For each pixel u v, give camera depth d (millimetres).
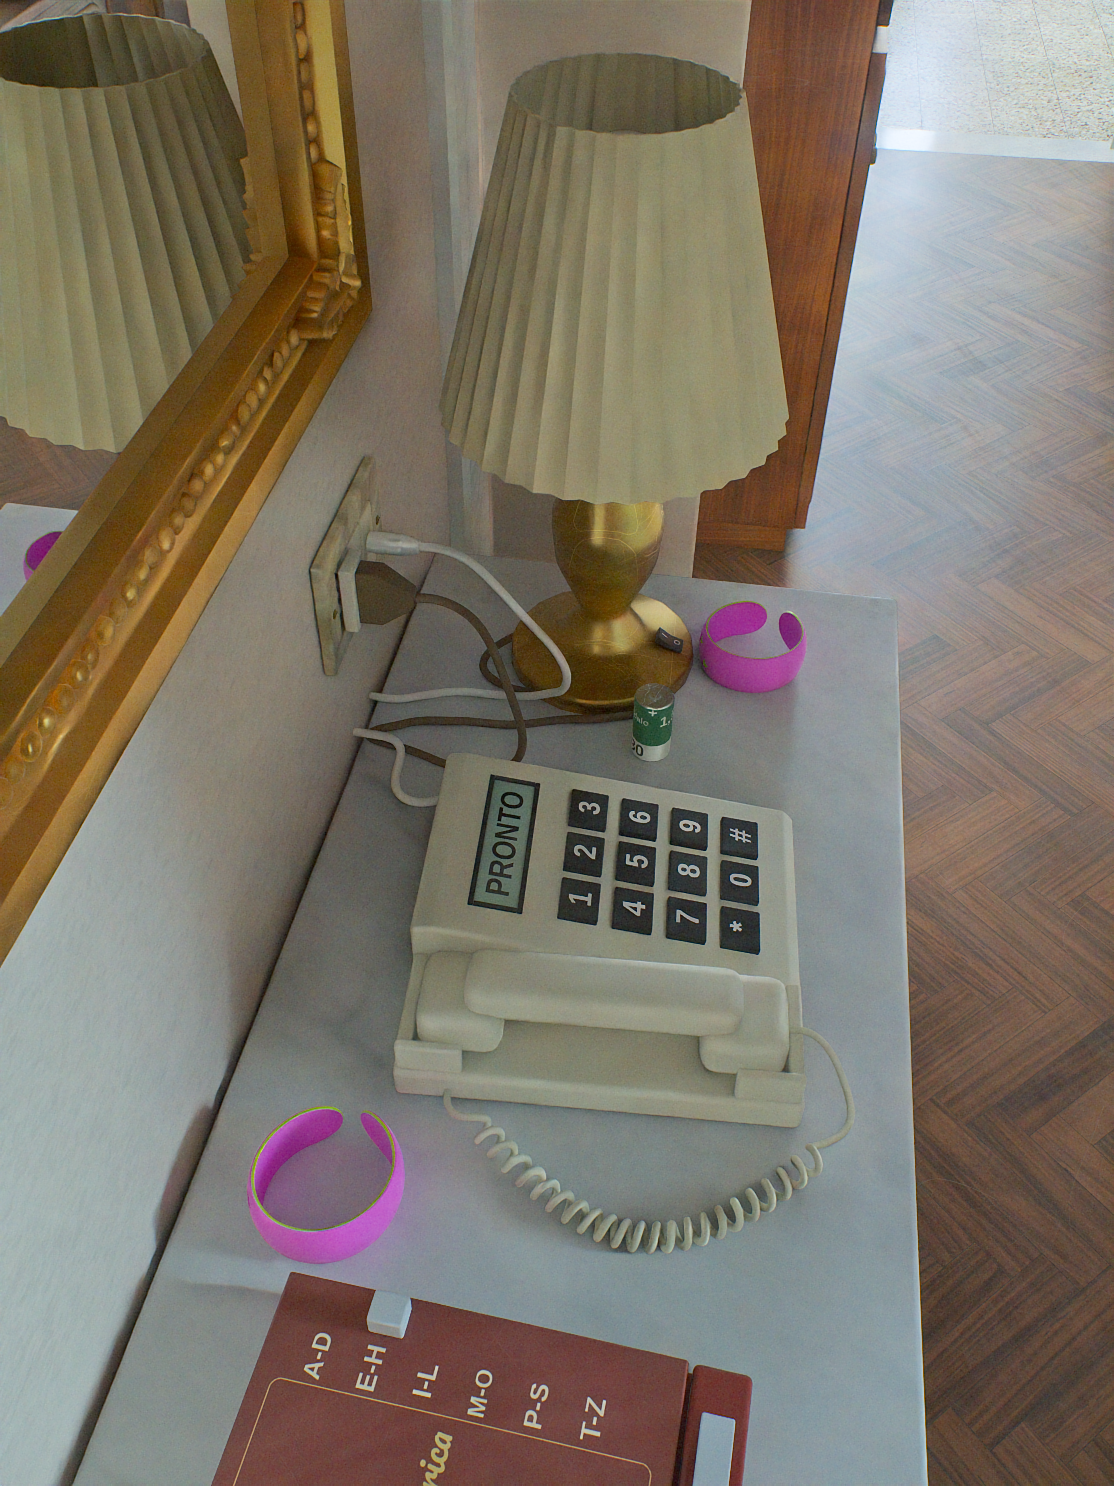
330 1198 666
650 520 860
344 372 779
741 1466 560
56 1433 565
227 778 667
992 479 2586
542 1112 702
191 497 532
